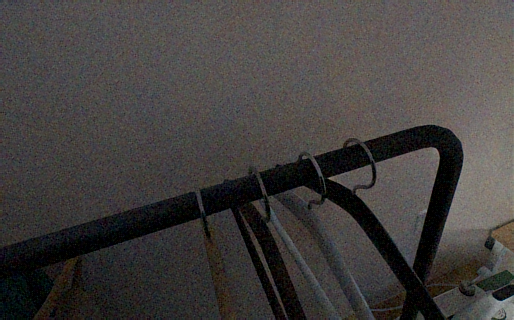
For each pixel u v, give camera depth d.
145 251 0.627
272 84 0.547
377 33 0.569
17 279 0.469
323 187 0.294
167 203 0.272
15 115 0.436
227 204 0.282
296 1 0.492
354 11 0.533
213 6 0.455
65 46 0.417
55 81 0.432
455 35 0.633
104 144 0.497
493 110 0.789
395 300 1.047
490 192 0.978
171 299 0.719
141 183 0.552
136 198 0.563
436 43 0.626
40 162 0.477
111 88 0.461
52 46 0.412
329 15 0.522
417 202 0.869
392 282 1.042
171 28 0.450
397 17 0.567
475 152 0.849
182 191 0.589
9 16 0.383
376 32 0.567
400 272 0.311
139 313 0.706
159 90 0.486
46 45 0.409
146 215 0.265
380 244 0.329
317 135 0.635
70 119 0.462
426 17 0.589
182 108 0.512
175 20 0.447
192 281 0.715
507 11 0.649
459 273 1.107
